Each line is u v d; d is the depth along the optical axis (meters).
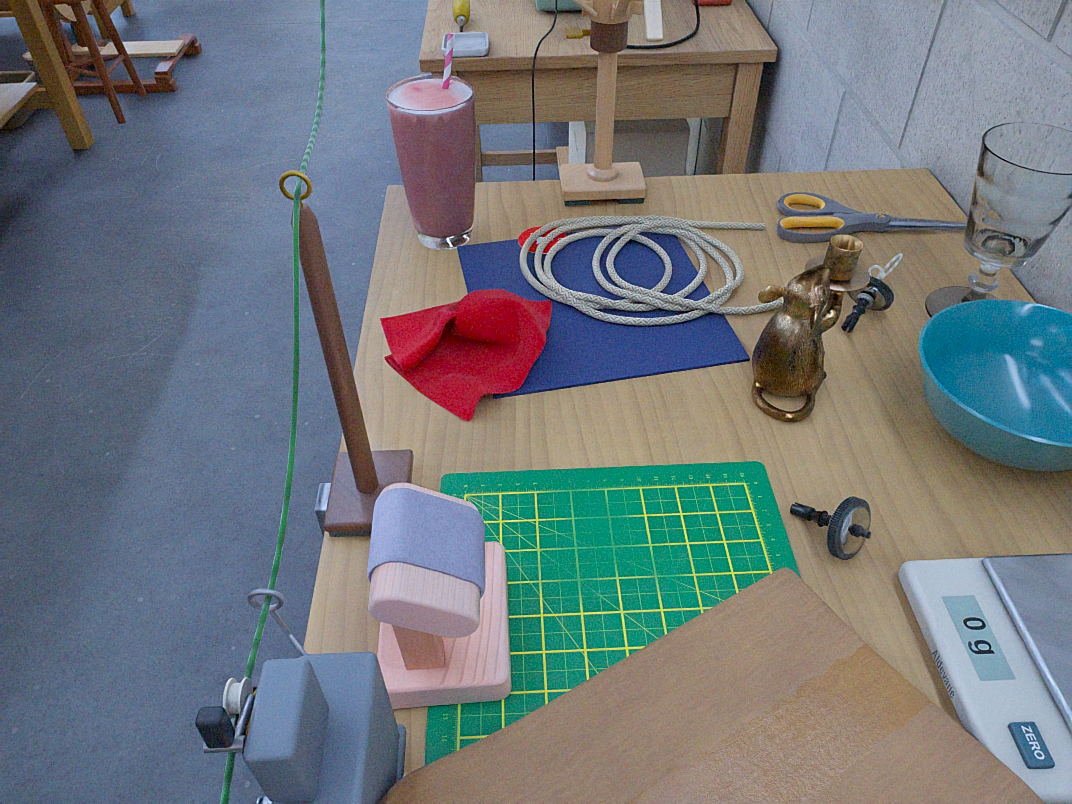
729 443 0.626
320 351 2.020
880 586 0.532
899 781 0.431
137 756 1.300
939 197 0.886
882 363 0.690
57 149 2.825
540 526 0.567
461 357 0.701
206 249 2.358
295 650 1.431
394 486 0.459
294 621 1.473
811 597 0.518
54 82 2.662
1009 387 0.647
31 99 2.715
